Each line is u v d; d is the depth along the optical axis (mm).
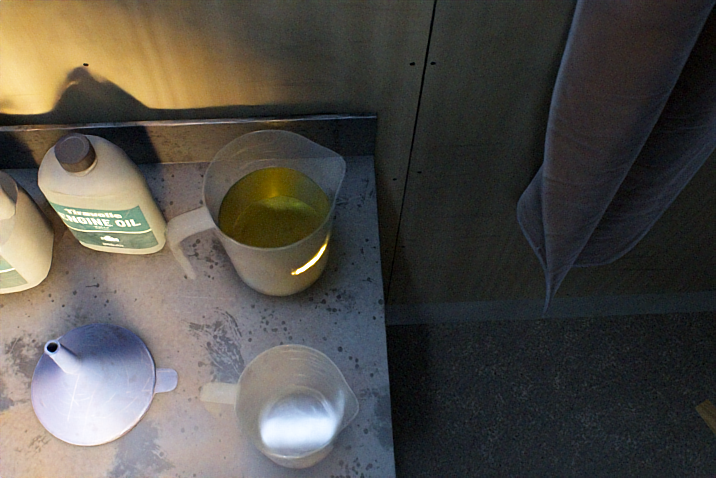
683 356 1946
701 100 889
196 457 965
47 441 970
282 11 889
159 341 1021
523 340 1958
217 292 1047
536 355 1944
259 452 968
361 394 996
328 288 1051
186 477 955
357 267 1063
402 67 995
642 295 1856
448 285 1728
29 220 983
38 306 1037
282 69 987
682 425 1881
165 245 1073
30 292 1045
